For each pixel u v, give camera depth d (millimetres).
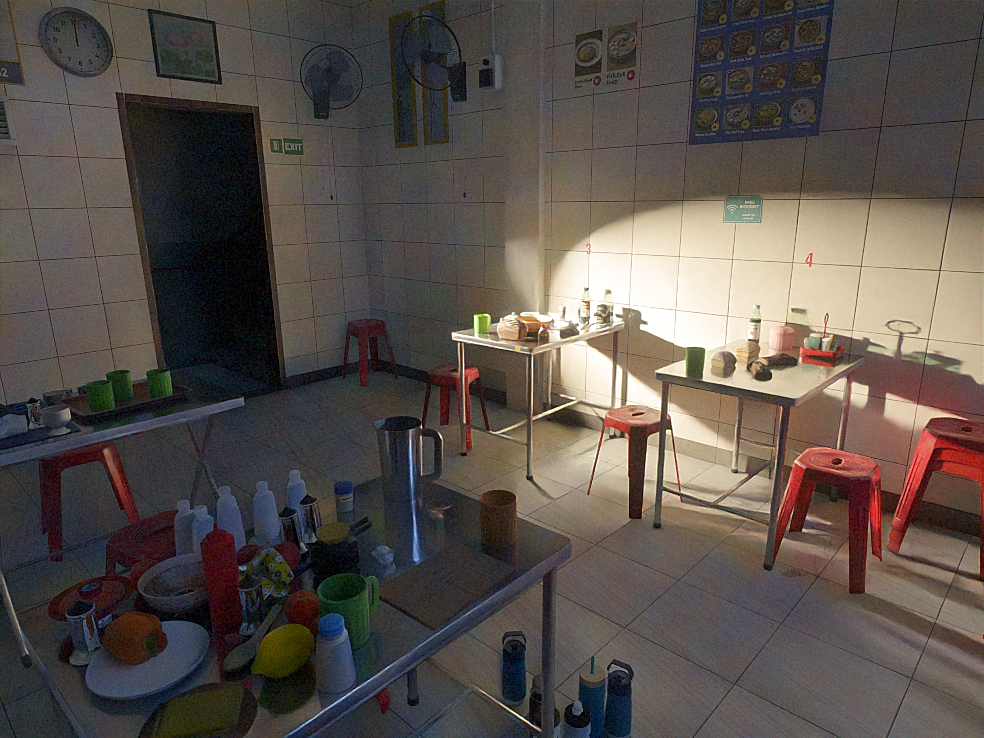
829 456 2592
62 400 2382
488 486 3387
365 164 5314
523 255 4243
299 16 4753
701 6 3191
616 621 2290
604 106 3677
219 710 910
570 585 2507
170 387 2470
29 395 3924
